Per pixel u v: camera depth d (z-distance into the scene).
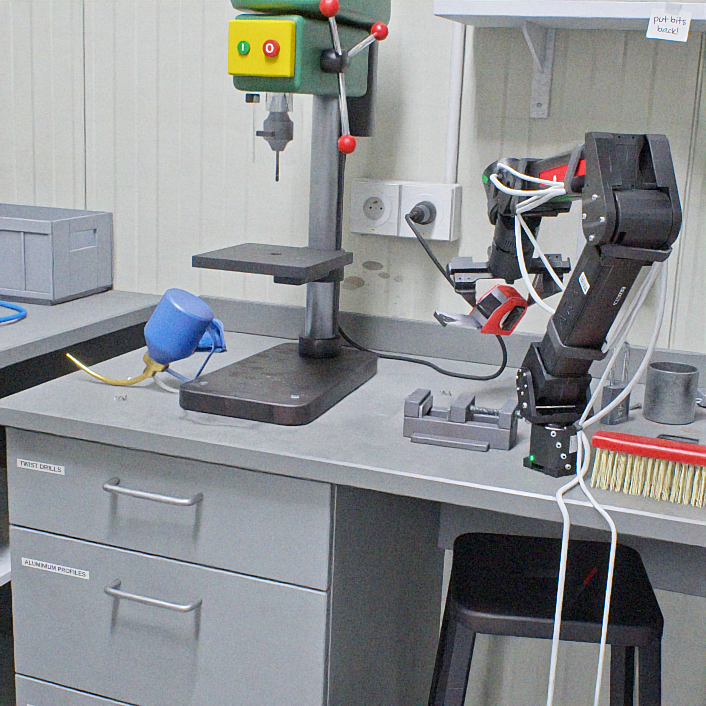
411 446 1.363
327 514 1.347
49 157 2.061
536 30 1.605
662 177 1.097
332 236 1.644
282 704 1.429
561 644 1.884
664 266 1.109
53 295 1.870
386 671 1.669
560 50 1.684
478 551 1.546
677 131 1.647
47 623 1.548
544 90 1.694
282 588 1.393
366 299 1.885
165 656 1.483
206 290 1.996
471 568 1.488
